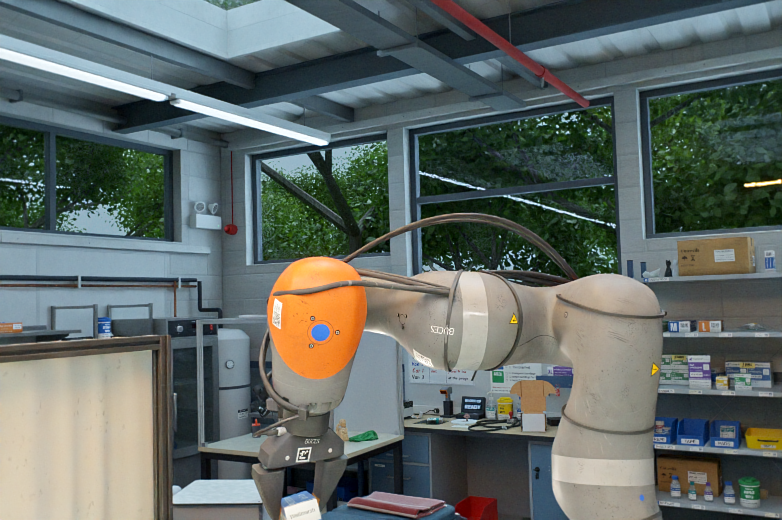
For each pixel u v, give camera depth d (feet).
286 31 15.484
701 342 16.087
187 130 22.337
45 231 18.532
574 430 3.281
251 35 15.974
